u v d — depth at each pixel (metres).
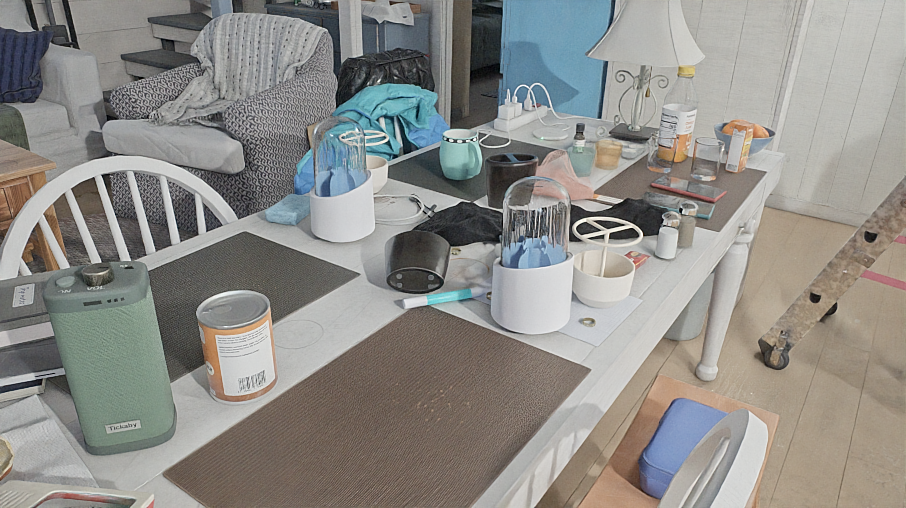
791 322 2.147
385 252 1.120
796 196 3.399
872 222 1.894
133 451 0.749
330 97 3.274
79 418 0.718
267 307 0.820
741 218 1.502
